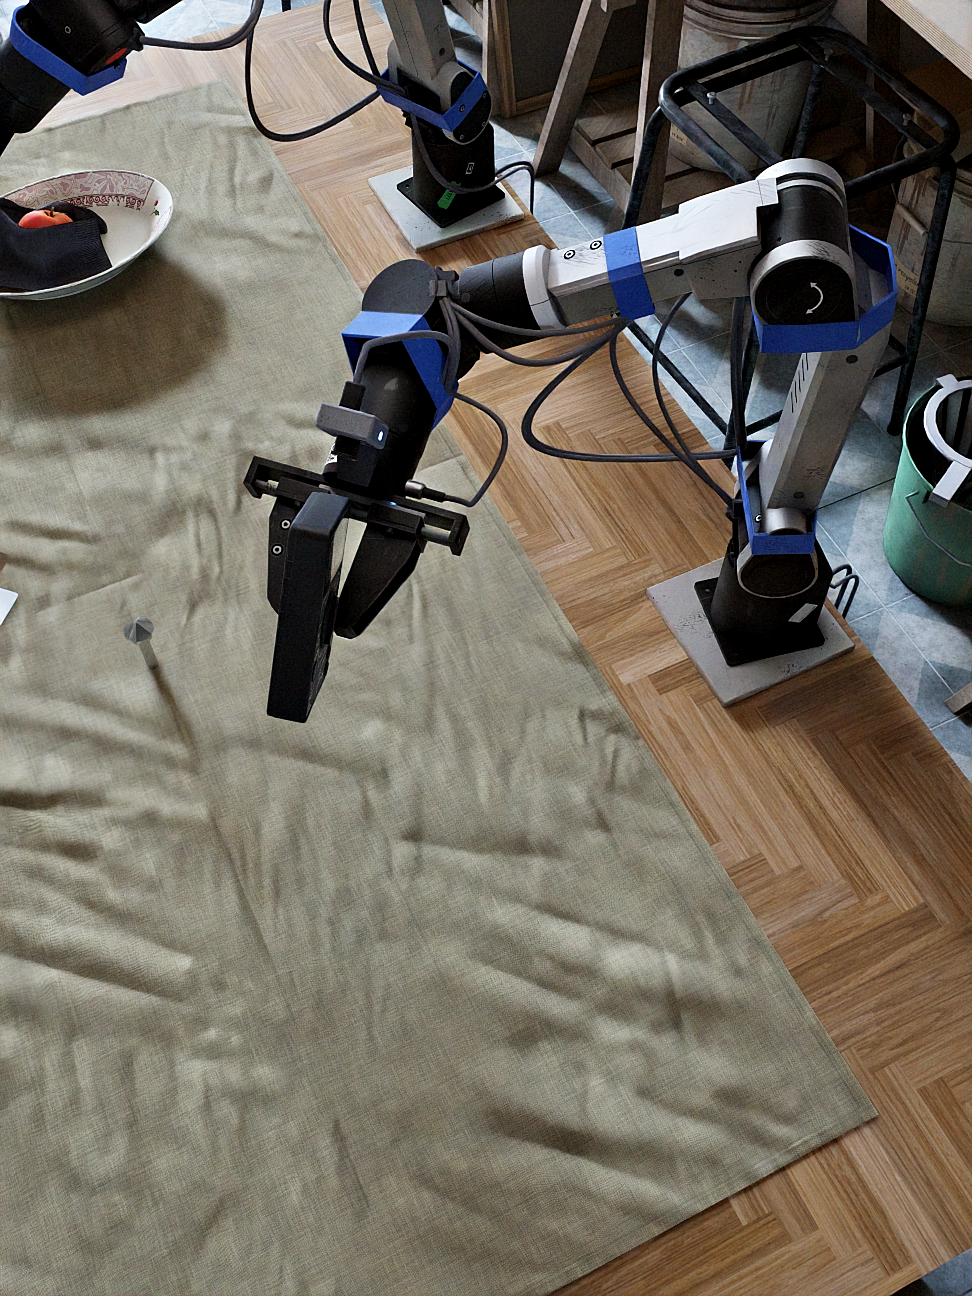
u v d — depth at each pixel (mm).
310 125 1543
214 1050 944
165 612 1157
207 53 1625
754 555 993
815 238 763
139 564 1187
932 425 1954
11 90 1032
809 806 1048
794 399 913
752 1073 932
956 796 1052
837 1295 854
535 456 1256
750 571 1011
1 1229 879
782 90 2346
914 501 1968
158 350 1338
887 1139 907
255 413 1288
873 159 2533
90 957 983
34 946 988
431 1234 875
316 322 1358
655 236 807
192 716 1098
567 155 2736
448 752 1077
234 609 1158
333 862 1024
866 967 975
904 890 1008
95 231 1363
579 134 2585
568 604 1160
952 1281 1556
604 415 1284
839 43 1948
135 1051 944
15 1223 881
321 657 820
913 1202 885
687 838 1033
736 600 1077
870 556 2151
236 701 1106
